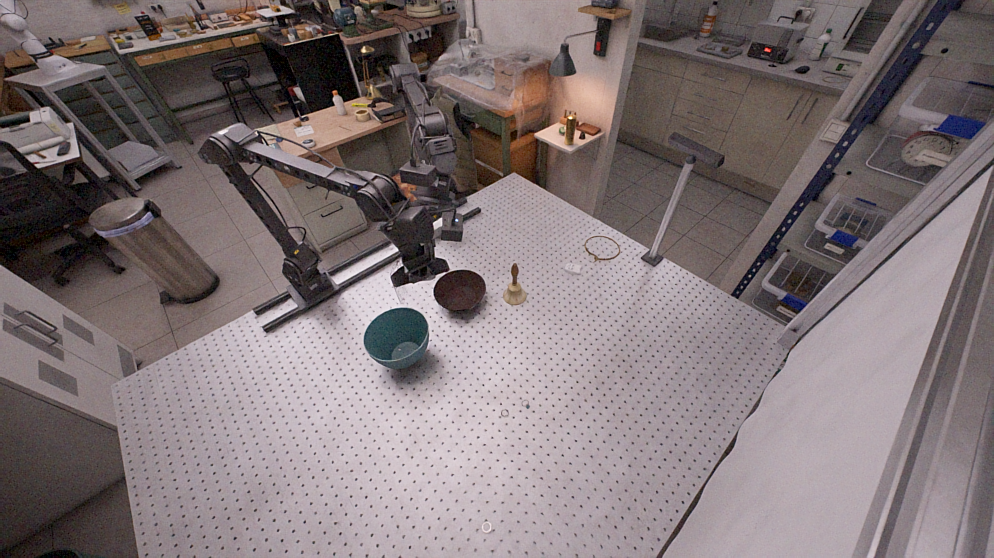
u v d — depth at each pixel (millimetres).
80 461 1497
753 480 590
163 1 3617
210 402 1003
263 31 2994
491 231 1466
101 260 2512
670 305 1192
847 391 510
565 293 1237
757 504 513
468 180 2492
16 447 1316
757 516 485
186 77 4022
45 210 2204
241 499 841
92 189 2524
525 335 1127
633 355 1071
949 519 173
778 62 2564
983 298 261
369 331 1027
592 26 1899
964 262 326
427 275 828
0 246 2186
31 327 1389
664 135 3258
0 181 2019
